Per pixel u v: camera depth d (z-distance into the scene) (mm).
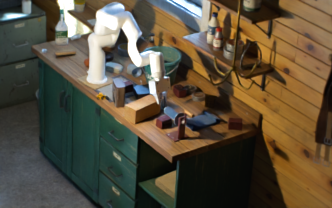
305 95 4763
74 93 5710
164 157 5364
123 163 5381
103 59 5448
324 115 4536
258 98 5099
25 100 7122
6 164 6328
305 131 4835
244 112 5198
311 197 4922
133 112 5080
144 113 5129
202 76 5479
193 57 5533
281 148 5035
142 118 5134
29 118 6915
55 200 5974
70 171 6017
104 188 5665
